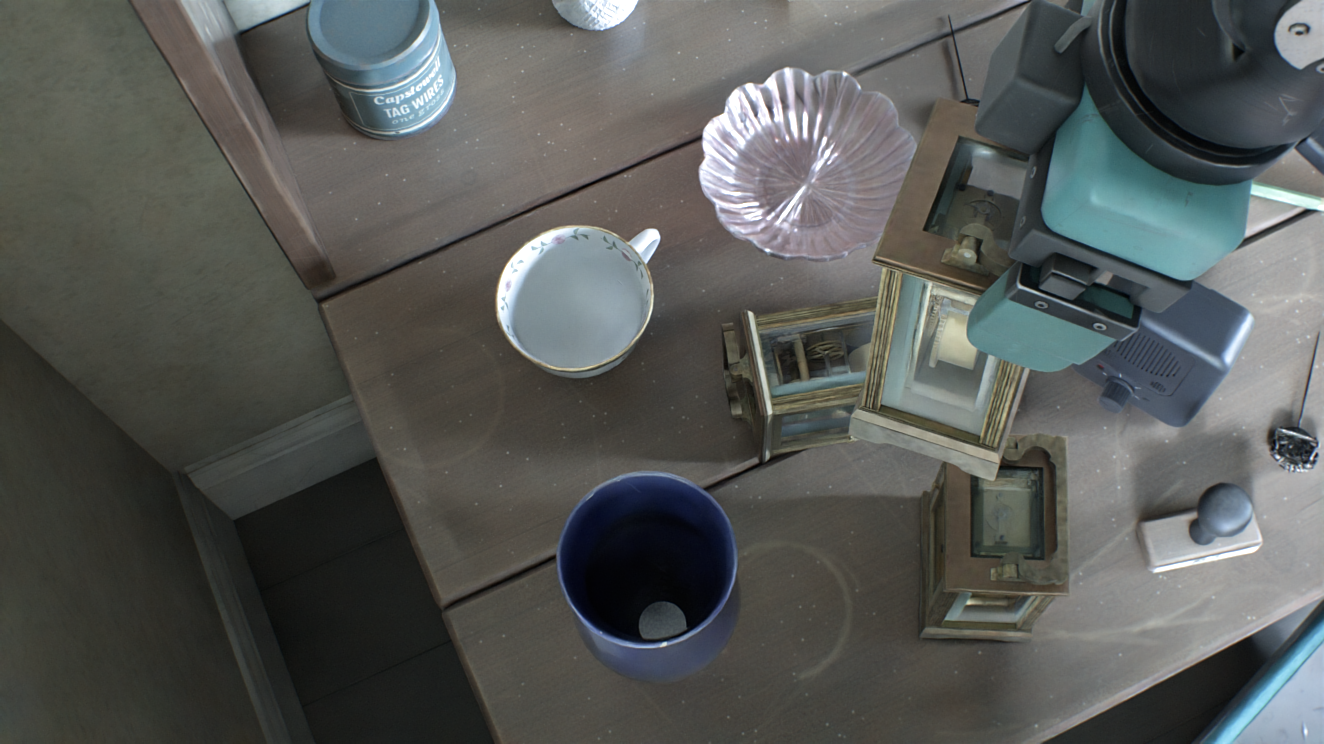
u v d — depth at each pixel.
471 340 0.914
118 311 1.235
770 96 0.966
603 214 0.941
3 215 1.060
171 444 1.483
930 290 0.545
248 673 1.461
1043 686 0.825
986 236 0.511
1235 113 0.385
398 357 0.912
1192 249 0.430
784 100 0.968
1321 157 0.429
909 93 0.964
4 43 0.914
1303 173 0.933
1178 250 0.433
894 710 0.824
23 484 1.055
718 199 0.942
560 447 0.887
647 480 0.704
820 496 0.870
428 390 0.904
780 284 0.919
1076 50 0.444
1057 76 0.440
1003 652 0.833
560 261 0.892
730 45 0.981
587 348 0.895
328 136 0.969
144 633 1.194
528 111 0.970
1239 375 0.886
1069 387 0.888
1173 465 0.868
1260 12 0.350
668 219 0.938
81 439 1.256
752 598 0.850
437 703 1.591
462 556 0.866
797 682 0.832
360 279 0.933
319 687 1.602
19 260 1.114
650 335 0.911
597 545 0.732
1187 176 0.422
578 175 0.951
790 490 0.872
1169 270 0.444
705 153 0.954
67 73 0.964
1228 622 0.833
